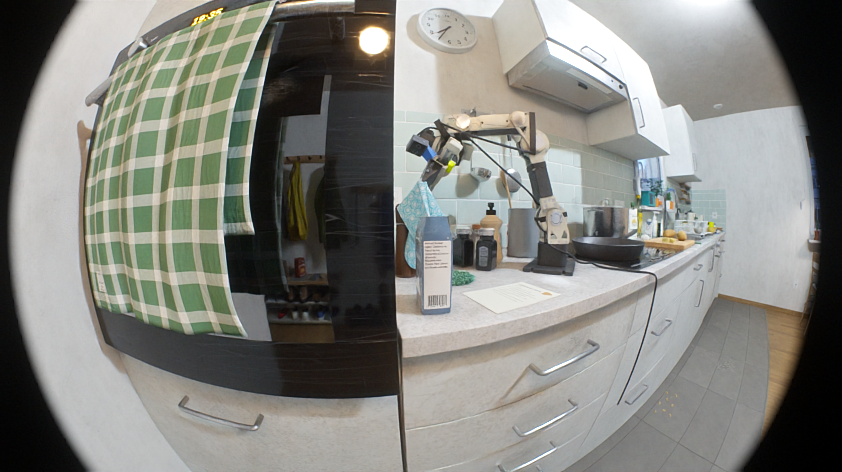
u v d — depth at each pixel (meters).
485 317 0.300
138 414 0.133
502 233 0.962
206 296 0.144
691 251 0.515
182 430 0.189
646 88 0.785
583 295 0.335
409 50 0.838
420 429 0.290
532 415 0.343
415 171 0.870
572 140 1.038
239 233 0.174
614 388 0.425
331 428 0.258
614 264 0.493
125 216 0.108
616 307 0.375
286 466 0.242
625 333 0.400
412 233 0.489
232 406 0.223
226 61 0.128
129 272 0.114
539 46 0.655
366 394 0.239
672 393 0.558
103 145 0.087
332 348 0.229
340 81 0.215
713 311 1.001
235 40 0.127
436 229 0.312
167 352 0.175
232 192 0.169
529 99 0.972
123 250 0.114
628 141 0.869
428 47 0.854
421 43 0.847
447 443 0.304
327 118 0.216
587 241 0.764
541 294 0.365
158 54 0.098
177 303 0.129
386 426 0.276
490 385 0.310
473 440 0.316
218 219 0.138
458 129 0.536
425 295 0.315
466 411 0.305
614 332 0.383
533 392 0.334
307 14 0.154
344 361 0.232
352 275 0.230
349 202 0.226
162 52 0.100
